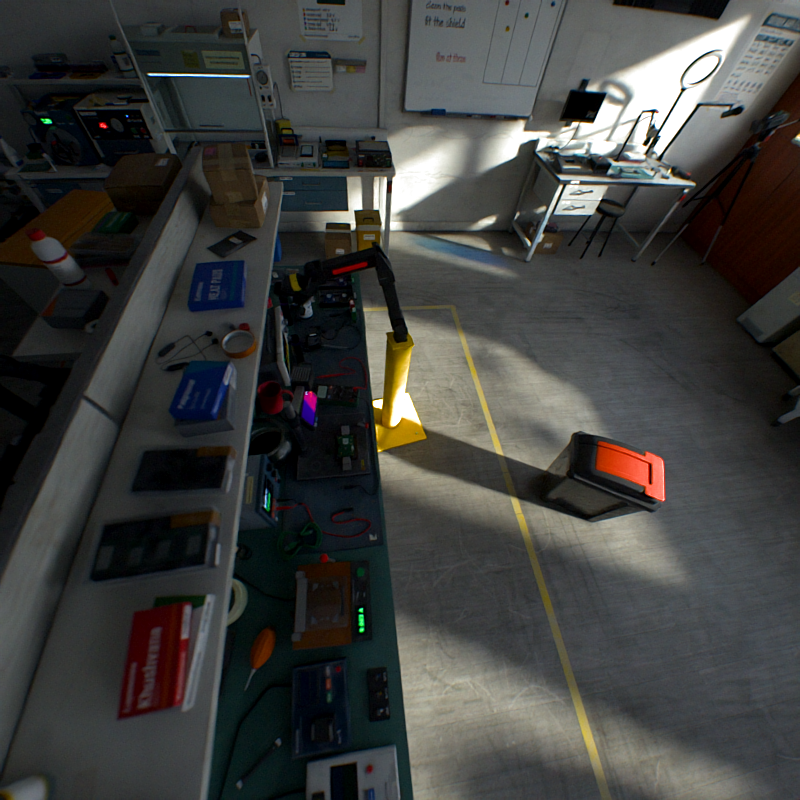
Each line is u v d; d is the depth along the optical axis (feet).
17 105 7.326
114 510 2.051
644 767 4.217
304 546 3.195
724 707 4.601
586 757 4.252
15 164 6.956
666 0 7.071
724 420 7.494
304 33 7.012
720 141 9.775
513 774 4.132
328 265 3.570
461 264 10.226
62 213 6.079
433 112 8.286
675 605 5.319
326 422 3.949
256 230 3.862
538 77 8.053
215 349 2.822
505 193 10.479
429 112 8.426
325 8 6.734
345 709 2.502
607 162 8.578
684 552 5.799
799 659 4.964
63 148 6.733
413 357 7.975
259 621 2.873
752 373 8.405
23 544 1.611
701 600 5.378
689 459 6.865
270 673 2.680
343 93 7.959
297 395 3.210
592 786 4.098
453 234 11.170
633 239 10.906
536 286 9.844
